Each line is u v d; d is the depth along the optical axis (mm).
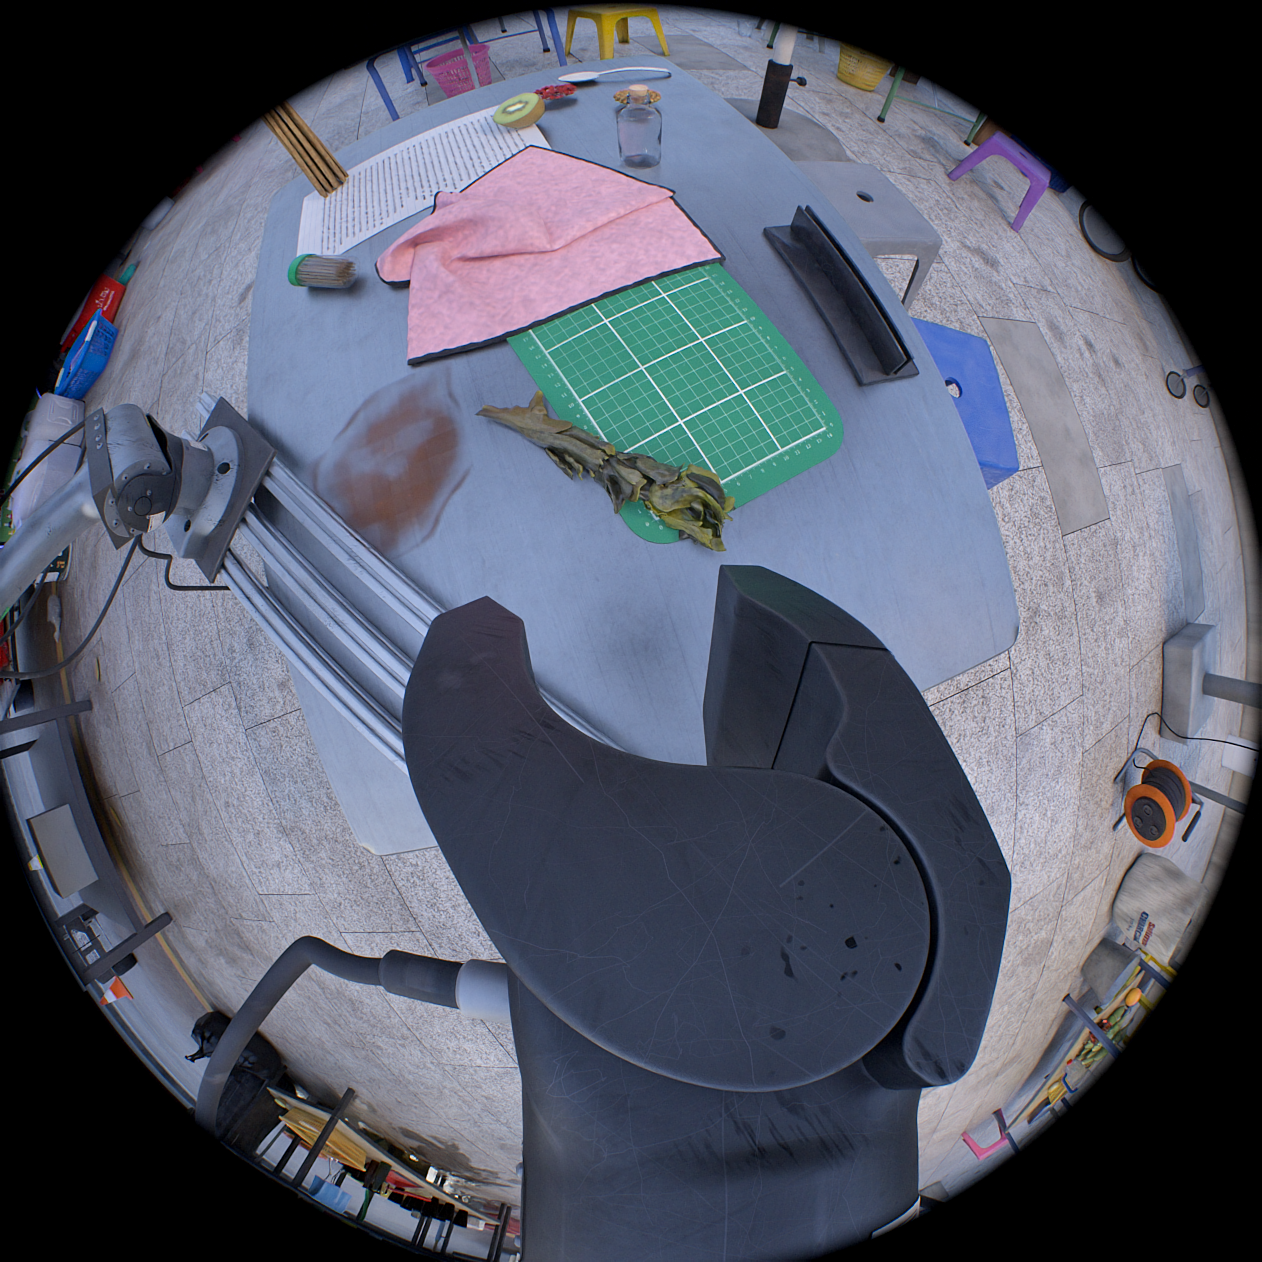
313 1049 1031
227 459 265
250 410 302
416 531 305
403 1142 1103
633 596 303
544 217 273
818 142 581
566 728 67
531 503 300
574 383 288
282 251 282
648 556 300
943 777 56
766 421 285
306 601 293
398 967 58
